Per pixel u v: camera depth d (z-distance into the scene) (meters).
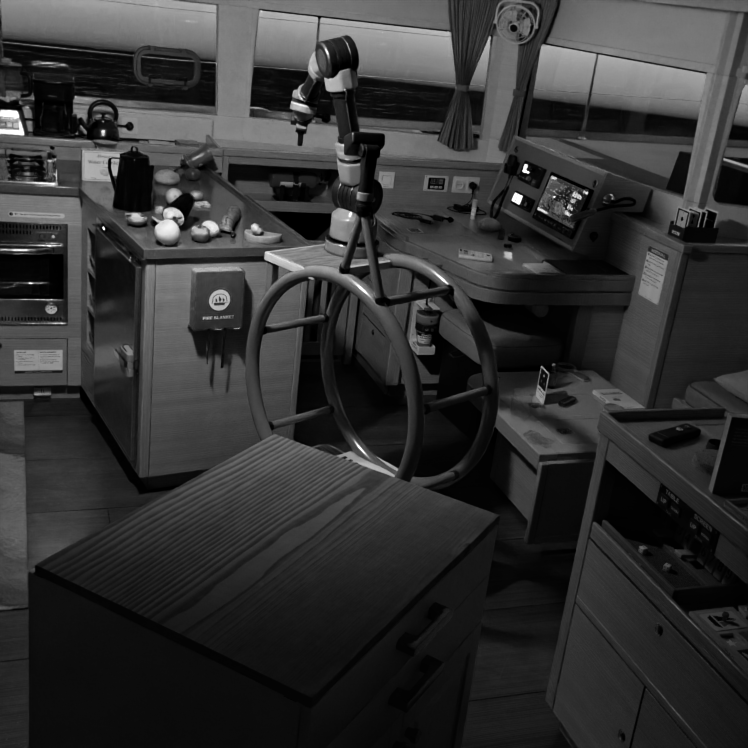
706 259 4.068
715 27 4.135
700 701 2.157
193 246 3.530
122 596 1.829
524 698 2.915
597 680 2.536
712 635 2.179
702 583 2.363
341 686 1.723
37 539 3.401
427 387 4.930
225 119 5.205
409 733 2.073
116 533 2.021
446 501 2.291
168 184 4.382
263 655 1.716
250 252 3.556
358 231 2.930
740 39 4.049
